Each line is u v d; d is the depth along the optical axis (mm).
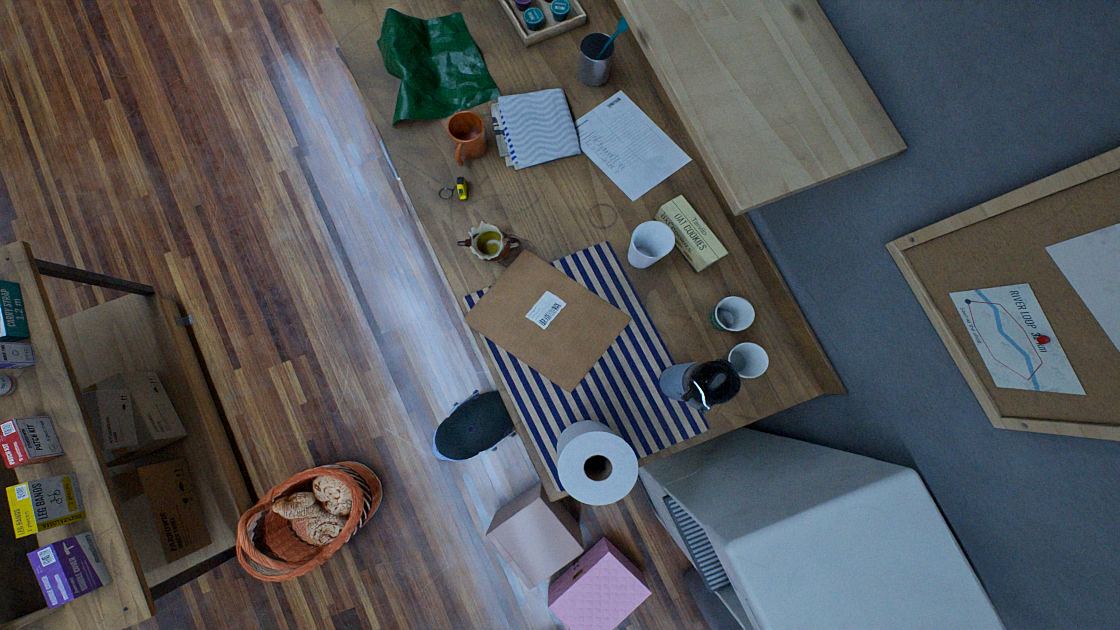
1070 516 616
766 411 1023
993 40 461
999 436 664
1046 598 717
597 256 1066
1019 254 516
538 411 1019
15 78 2099
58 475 1272
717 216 1082
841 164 590
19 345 1284
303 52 2119
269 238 2002
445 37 1135
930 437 796
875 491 770
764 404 1025
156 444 1672
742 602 829
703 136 594
